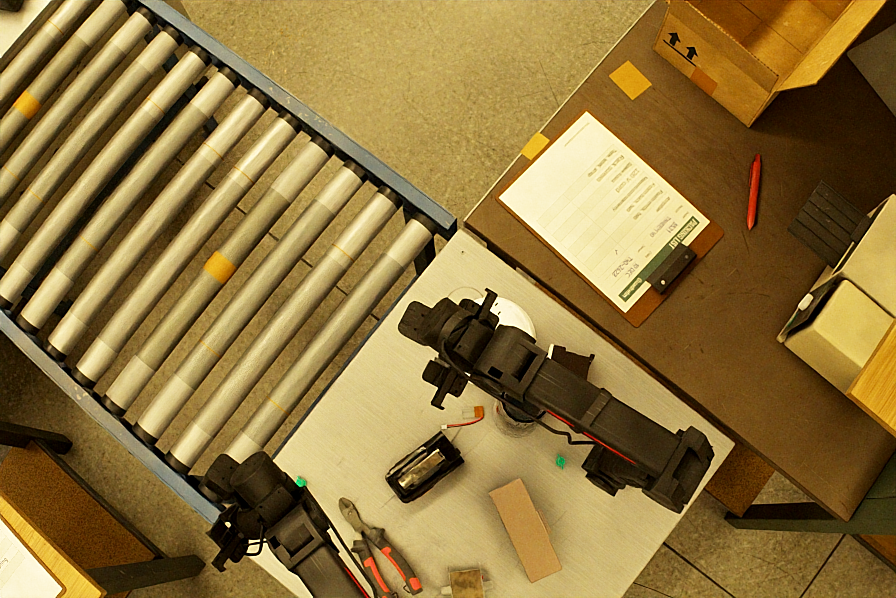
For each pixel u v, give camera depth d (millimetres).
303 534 1179
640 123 1649
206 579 2369
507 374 1153
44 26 1614
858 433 1609
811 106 1674
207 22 2539
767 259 1634
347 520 1534
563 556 1559
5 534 1517
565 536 1563
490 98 2556
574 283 1609
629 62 1661
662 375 1604
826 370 1568
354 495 1550
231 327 1573
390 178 1622
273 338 1572
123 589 1797
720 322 1616
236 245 1586
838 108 1677
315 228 1603
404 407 1571
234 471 1248
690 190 1640
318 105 2527
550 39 2587
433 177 2522
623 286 1608
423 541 1549
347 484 1552
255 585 2375
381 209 1608
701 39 1525
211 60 1646
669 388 2302
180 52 2206
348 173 1611
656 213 1627
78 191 1580
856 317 1461
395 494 1555
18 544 1517
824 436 1605
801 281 1633
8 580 1509
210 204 1591
